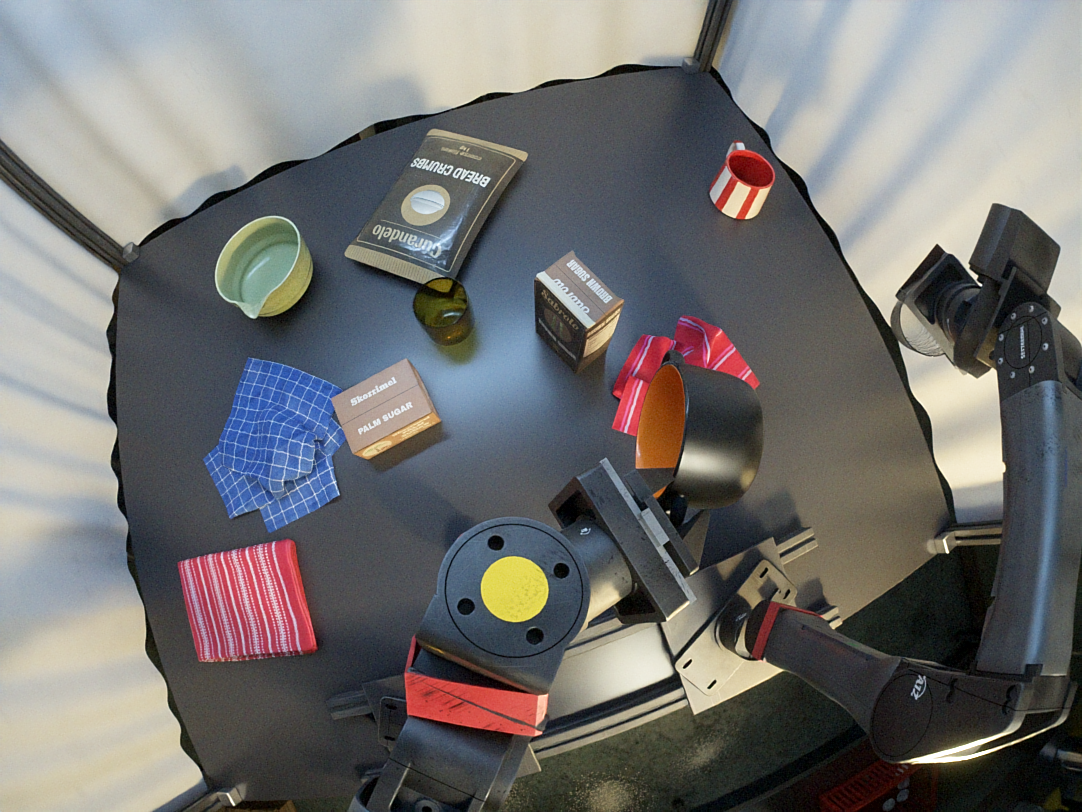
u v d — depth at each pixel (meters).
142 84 0.461
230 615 0.572
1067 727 0.456
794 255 0.732
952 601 1.346
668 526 0.264
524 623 0.167
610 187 0.759
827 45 0.535
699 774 1.229
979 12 0.259
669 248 0.730
